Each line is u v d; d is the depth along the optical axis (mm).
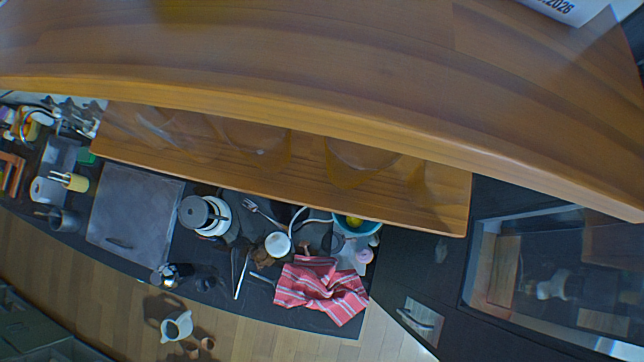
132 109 416
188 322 1598
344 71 99
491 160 100
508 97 99
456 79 100
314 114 101
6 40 107
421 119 95
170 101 114
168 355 1606
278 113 107
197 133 408
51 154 1055
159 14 105
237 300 880
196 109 118
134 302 1676
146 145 403
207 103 110
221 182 393
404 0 108
